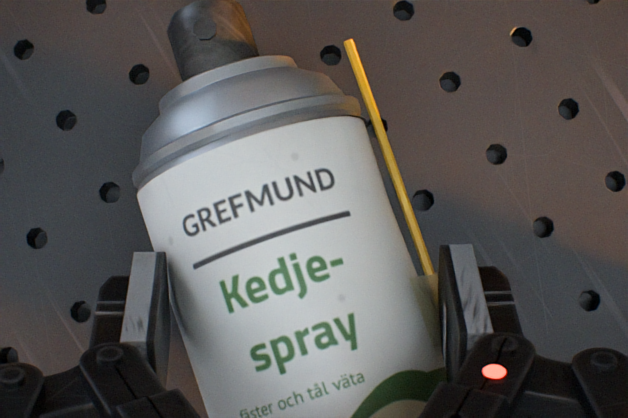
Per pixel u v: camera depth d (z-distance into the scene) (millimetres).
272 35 420
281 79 311
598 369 265
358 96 418
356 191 308
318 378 294
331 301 297
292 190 300
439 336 317
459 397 251
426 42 419
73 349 412
